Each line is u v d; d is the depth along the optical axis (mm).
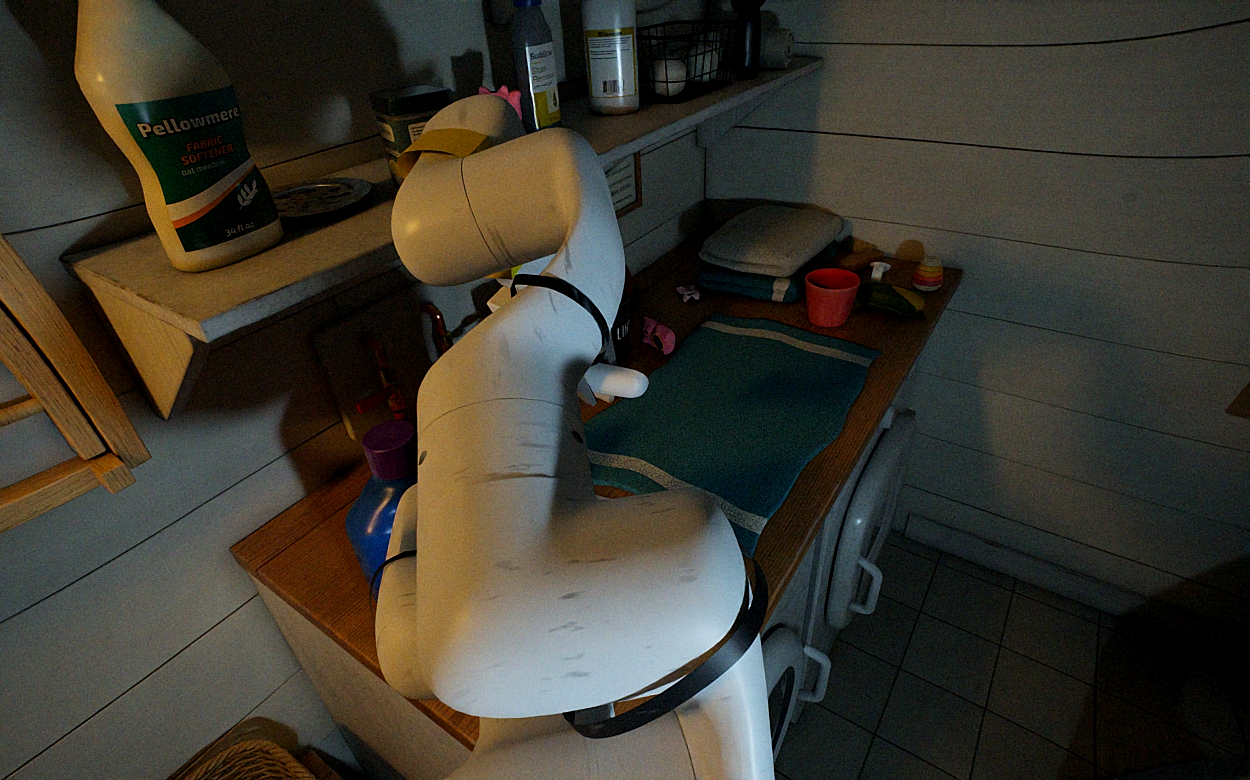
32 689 798
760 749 265
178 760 970
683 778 281
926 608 1799
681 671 255
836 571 1315
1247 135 1185
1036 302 1488
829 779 1447
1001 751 1473
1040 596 1804
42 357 685
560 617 244
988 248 1492
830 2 1431
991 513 1822
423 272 409
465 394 299
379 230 694
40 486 698
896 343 1286
